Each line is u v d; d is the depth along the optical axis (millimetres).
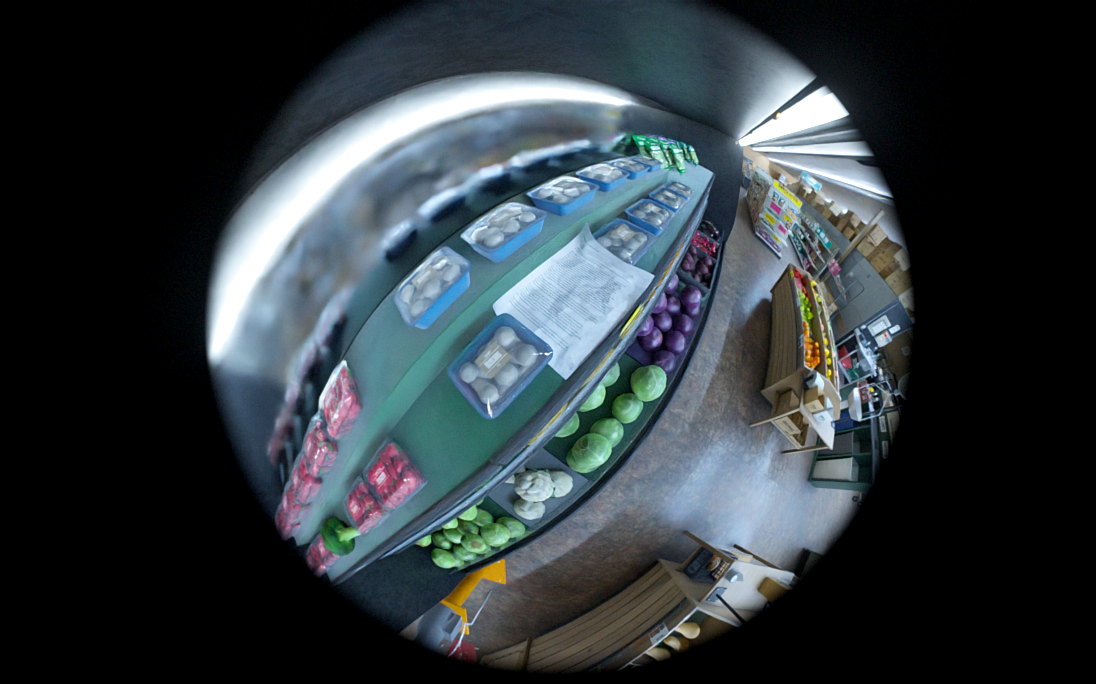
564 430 865
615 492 1156
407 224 339
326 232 151
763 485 696
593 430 872
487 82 182
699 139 960
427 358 319
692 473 1117
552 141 480
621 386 1030
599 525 981
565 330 399
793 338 995
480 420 320
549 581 561
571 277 461
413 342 316
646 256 490
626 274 446
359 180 159
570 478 787
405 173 248
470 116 248
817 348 654
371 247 284
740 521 549
